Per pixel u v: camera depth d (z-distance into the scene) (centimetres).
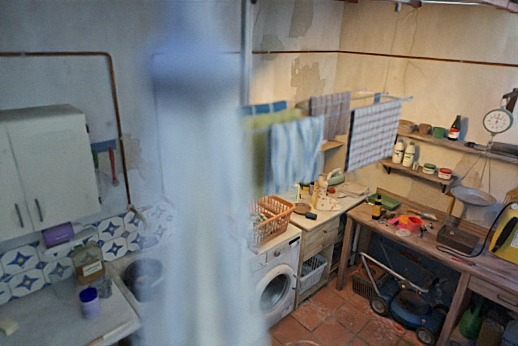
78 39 160.2
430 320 267.3
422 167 270.1
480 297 263.6
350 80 303.6
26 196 142.3
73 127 146.6
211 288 29.4
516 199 230.1
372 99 292.0
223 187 25.1
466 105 239.1
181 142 24.0
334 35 294.6
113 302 177.9
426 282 295.2
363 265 307.6
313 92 299.2
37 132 137.7
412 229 250.4
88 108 173.0
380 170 302.7
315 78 294.8
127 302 178.3
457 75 238.8
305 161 112.7
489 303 259.7
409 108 269.9
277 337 259.6
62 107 156.8
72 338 156.3
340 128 176.4
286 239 240.4
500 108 203.0
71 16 155.4
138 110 192.0
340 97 167.0
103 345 154.5
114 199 199.0
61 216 155.0
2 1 137.2
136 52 181.0
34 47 149.4
